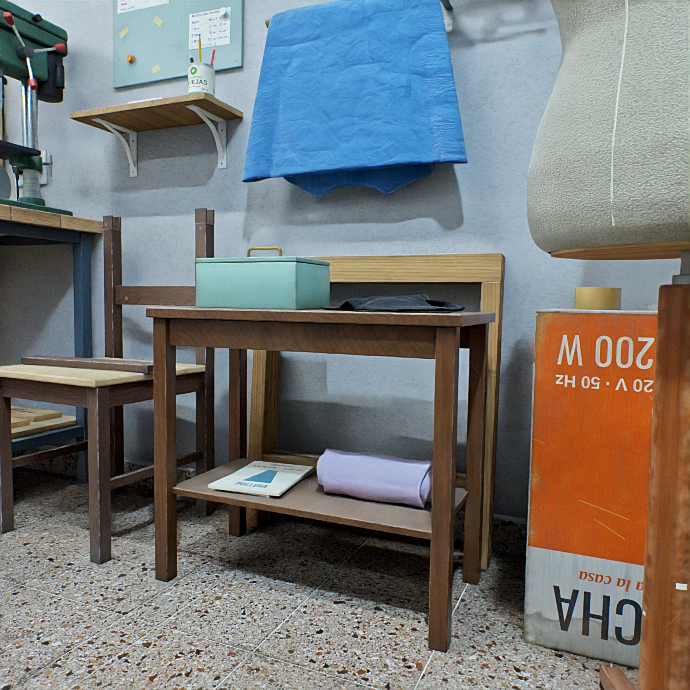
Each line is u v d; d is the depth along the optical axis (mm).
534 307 1485
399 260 1529
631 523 1040
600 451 1052
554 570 1096
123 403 1481
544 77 1444
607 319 1036
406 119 1469
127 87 1957
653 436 738
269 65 1614
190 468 1931
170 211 1916
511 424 1524
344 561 1474
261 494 1293
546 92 1444
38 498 1900
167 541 1341
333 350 1156
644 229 653
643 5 666
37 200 1930
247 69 1772
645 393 1018
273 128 1626
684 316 698
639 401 1022
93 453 1418
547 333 1077
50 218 1837
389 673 1030
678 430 708
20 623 1169
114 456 1931
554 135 749
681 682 724
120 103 1972
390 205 1619
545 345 1079
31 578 1358
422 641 1129
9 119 2184
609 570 1057
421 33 1444
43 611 1216
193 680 1003
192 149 1868
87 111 1783
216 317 1237
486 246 1523
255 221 1792
